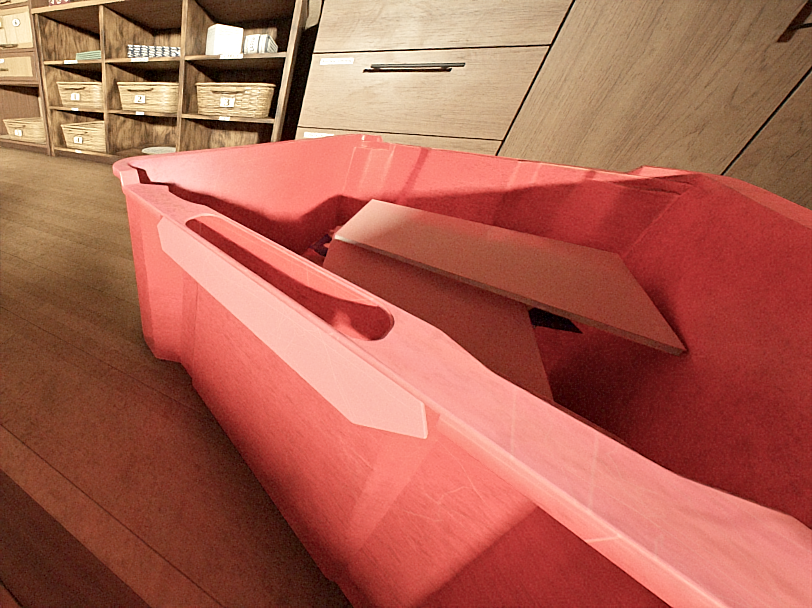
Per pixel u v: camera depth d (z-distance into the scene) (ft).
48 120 4.312
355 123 2.331
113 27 3.550
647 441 0.566
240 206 1.328
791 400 0.418
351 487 0.467
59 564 0.607
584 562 0.259
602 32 1.643
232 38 3.178
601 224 1.145
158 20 3.882
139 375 1.025
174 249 0.553
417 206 1.675
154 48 3.554
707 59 1.520
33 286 1.479
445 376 0.258
